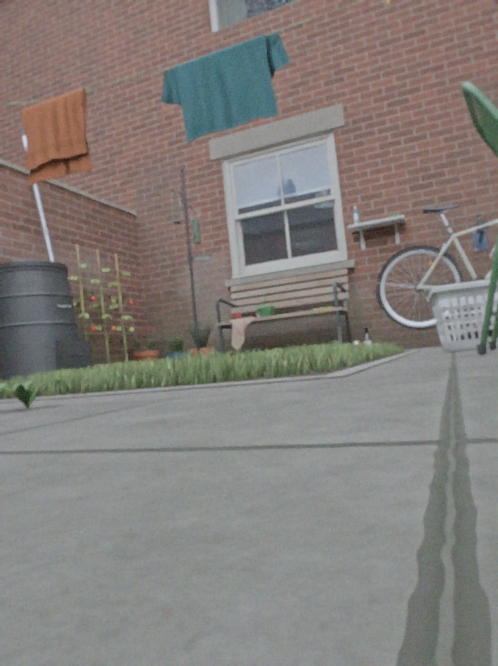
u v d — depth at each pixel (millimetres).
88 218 4936
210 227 5356
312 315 4615
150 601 118
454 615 99
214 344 5326
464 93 1461
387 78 4666
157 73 5629
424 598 107
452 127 4448
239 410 551
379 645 91
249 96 2479
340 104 4822
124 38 5808
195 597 118
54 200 4520
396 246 4627
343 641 94
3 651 101
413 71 4577
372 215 4712
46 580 135
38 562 150
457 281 4073
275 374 1154
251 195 5489
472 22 4386
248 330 5180
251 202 5488
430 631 94
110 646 100
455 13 4440
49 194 4469
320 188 5192
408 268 4585
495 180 4312
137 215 5711
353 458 253
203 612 110
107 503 211
